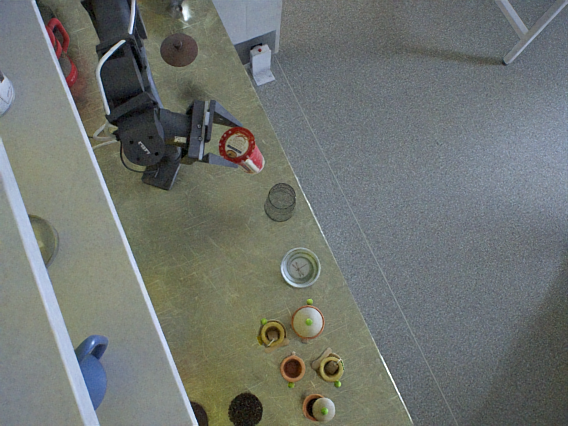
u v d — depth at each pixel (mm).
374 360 1114
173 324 1109
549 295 2093
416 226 2135
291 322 1062
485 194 2190
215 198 1187
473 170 2216
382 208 2147
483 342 2028
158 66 1265
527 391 1989
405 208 2153
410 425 1084
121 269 582
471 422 1948
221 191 1192
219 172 1204
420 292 2065
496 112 2295
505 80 2340
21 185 600
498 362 2011
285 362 1065
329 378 1063
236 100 1254
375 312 2033
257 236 1170
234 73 1273
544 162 2246
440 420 1943
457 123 2269
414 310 2044
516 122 2288
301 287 1123
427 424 1936
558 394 1994
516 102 2314
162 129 749
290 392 1087
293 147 2193
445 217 2153
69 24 1281
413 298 2057
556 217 2183
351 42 2343
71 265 580
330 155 2194
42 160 609
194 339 1103
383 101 2276
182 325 1109
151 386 552
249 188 1198
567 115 2313
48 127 620
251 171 948
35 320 277
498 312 2063
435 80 2319
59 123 623
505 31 2408
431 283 2077
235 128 883
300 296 1141
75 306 568
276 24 2075
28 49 646
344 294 1148
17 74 636
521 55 2380
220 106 819
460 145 2243
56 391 269
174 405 548
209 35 1296
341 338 1122
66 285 574
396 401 1095
